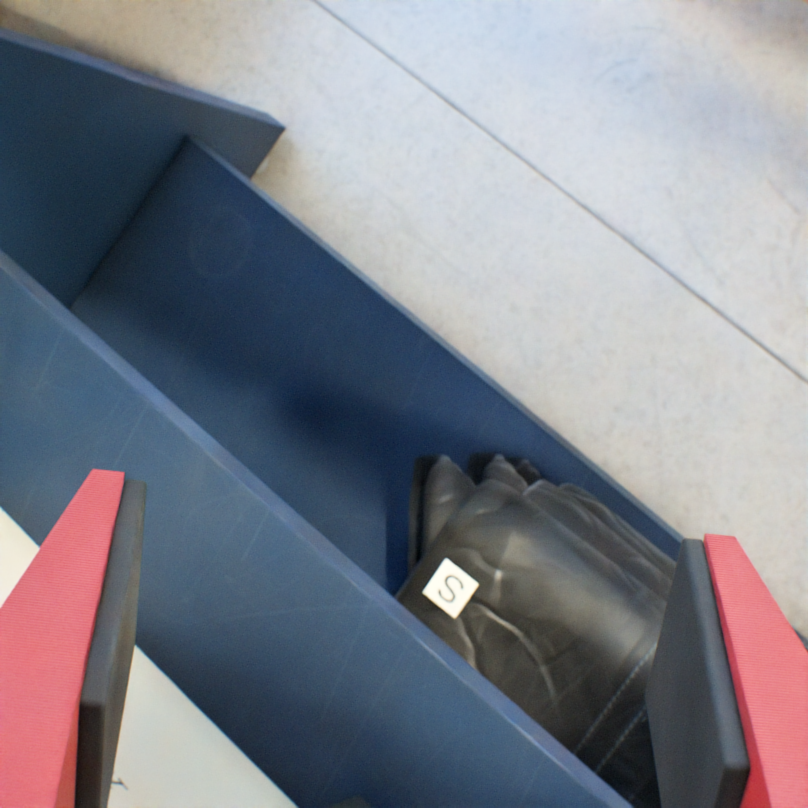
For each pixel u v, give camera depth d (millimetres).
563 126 1254
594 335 1244
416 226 1288
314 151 1315
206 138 1237
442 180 1282
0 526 805
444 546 1016
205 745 763
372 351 1170
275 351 1192
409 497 1160
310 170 1316
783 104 1203
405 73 1293
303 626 769
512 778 738
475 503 1015
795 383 1198
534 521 1008
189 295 1213
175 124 1198
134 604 187
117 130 1153
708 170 1219
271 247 1194
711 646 175
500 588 1003
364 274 1189
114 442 801
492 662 1005
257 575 777
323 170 1313
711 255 1218
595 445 1243
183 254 1215
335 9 1312
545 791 733
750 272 1209
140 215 1227
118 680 174
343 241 1306
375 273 1298
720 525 1213
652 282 1231
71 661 160
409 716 753
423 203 1287
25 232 1148
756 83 1209
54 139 1108
